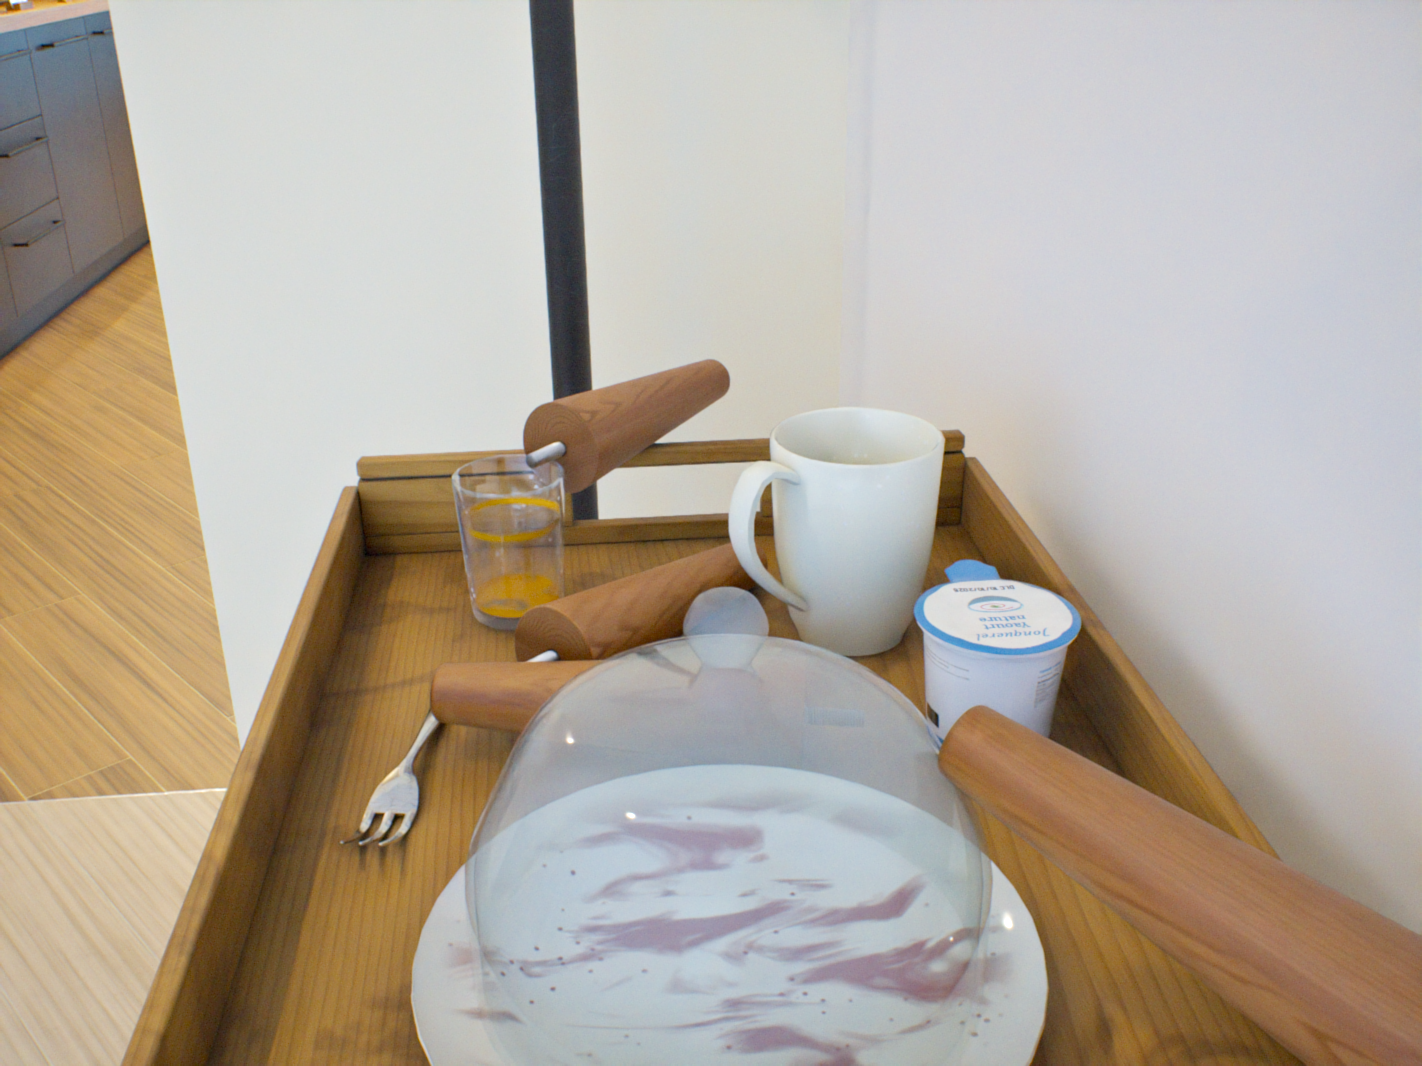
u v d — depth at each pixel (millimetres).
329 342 1350
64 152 4370
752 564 643
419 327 1352
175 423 3421
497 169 1298
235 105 1254
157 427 3396
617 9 1251
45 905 1752
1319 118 479
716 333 1383
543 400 1394
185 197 1282
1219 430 567
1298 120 493
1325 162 477
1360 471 465
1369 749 468
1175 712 625
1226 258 553
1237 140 539
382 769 596
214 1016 452
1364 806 472
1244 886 370
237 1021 461
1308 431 497
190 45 1230
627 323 1370
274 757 552
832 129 1312
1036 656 555
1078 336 724
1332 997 350
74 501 2972
